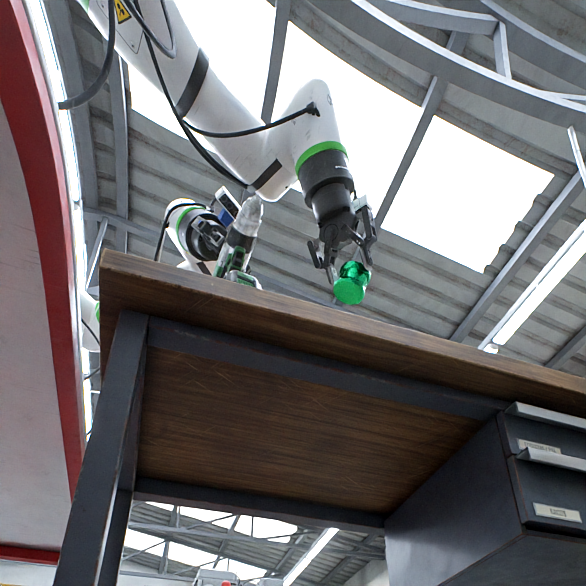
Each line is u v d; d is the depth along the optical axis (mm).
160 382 848
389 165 3752
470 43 3210
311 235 4275
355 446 1009
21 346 746
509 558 865
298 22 3269
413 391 836
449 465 1005
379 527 1244
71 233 593
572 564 890
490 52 3227
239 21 3336
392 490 1162
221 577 2067
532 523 782
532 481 816
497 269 4268
